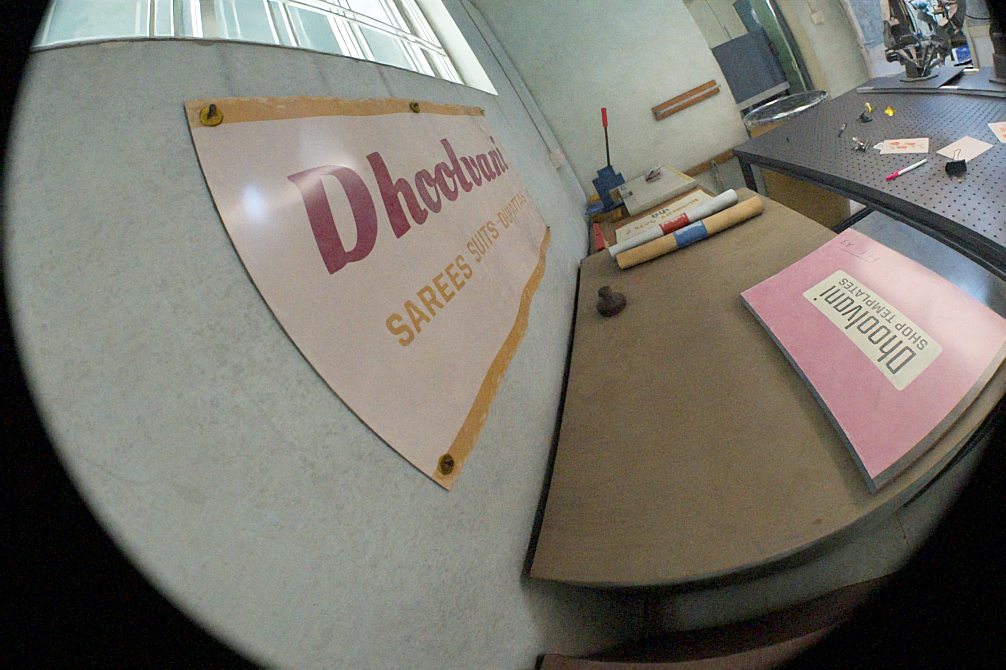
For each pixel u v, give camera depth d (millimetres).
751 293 409
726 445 232
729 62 2132
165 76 109
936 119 233
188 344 98
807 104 976
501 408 344
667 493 219
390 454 188
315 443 142
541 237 774
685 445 267
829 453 132
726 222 648
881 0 320
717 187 1854
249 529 62
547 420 421
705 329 431
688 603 262
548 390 470
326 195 247
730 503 164
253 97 193
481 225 510
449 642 74
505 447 310
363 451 170
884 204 315
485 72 1077
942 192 164
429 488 195
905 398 91
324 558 84
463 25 1139
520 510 261
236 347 128
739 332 376
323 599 56
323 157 255
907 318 146
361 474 156
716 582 171
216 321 122
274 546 66
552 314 636
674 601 290
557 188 1288
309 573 67
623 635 177
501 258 522
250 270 158
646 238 820
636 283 698
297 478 114
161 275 95
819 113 818
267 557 56
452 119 582
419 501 178
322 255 221
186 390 83
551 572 175
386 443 191
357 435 175
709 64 1592
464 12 1315
